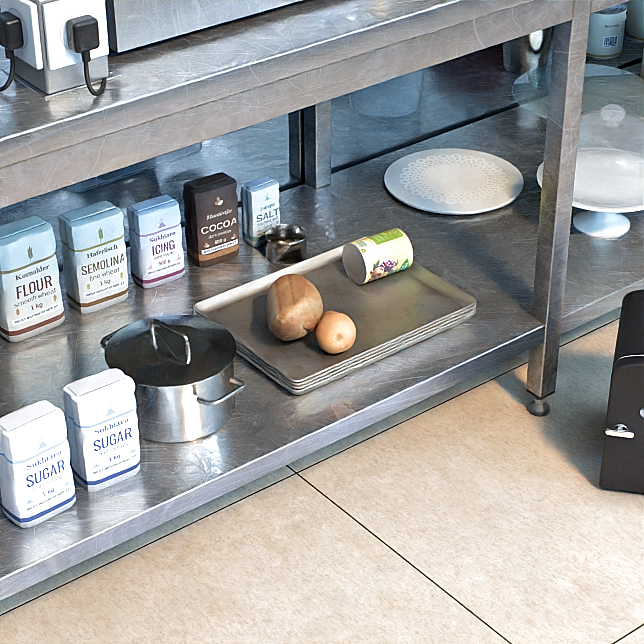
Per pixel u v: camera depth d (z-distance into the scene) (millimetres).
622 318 2657
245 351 2614
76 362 2636
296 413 2511
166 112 2007
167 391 2390
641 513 2612
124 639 2366
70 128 1925
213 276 2872
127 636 2371
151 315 2760
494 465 2723
